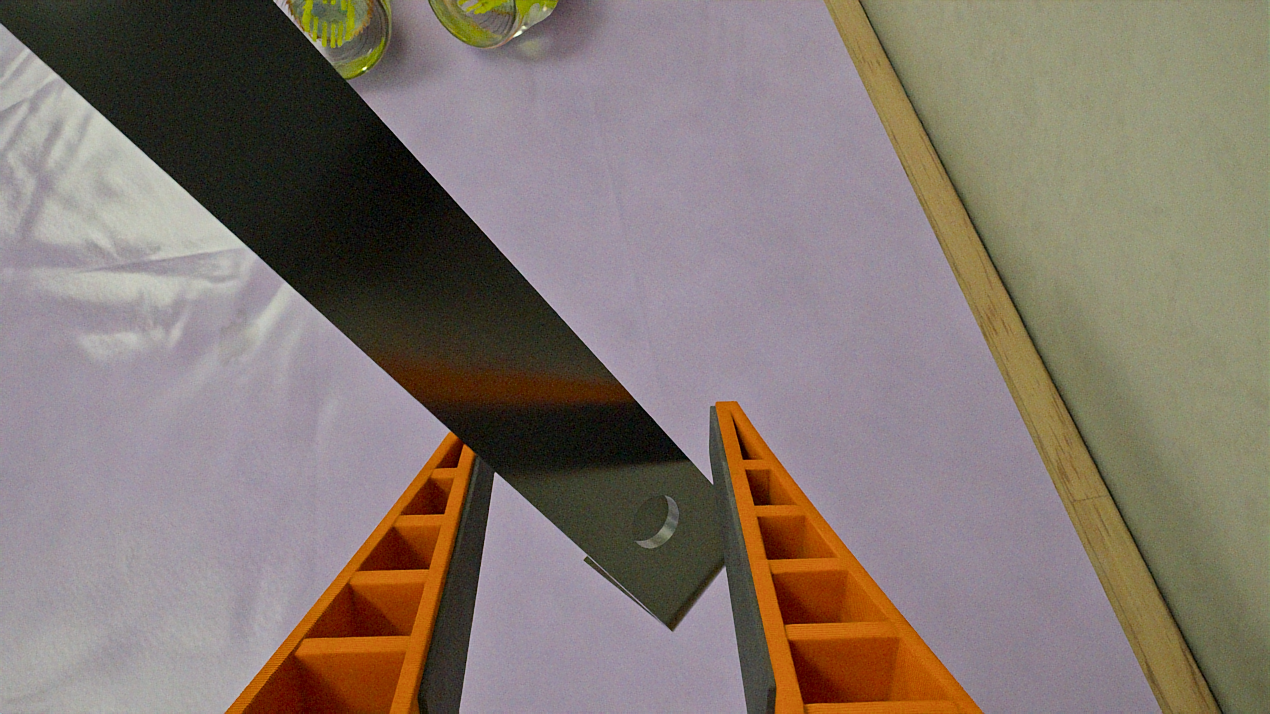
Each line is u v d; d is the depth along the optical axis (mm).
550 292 424
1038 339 408
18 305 427
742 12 533
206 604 347
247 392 398
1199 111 291
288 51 131
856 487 367
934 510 361
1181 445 325
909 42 490
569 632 338
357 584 135
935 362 399
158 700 328
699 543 191
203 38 126
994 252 435
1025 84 387
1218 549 314
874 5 528
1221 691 324
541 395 164
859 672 126
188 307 424
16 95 507
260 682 117
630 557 183
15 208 461
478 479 163
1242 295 286
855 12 532
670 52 515
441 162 472
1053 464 372
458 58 516
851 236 439
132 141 124
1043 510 360
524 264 434
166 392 399
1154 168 316
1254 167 273
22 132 491
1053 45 363
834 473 371
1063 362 391
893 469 371
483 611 343
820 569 136
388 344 148
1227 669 319
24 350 413
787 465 373
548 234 444
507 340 159
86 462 381
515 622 340
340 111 137
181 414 393
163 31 123
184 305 425
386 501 368
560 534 359
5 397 399
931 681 117
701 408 389
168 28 123
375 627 139
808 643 123
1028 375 395
